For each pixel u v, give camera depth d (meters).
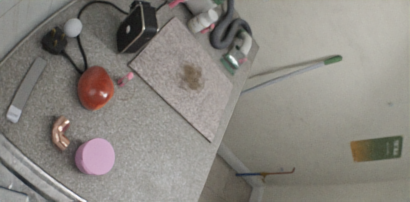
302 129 1.480
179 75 0.579
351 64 0.951
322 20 0.821
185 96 0.592
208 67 0.687
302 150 1.682
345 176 1.809
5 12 0.119
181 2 0.612
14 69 0.223
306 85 1.163
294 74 1.049
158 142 0.515
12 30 0.172
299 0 0.777
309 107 1.293
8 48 0.197
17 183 0.230
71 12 0.316
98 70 0.351
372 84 0.993
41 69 0.272
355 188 1.831
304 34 0.912
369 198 1.687
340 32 0.836
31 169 0.256
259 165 2.080
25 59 0.242
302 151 1.693
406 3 0.573
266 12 0.875
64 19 0.305
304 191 2.138
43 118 0.285
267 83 1.122
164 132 0.534
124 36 0.402
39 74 0.269
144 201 0.461
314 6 0.778
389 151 1.355
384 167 1.526
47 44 0.267
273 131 1.595
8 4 0.113
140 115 0.478
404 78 0.873
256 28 0.962
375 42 0.800
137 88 0.475
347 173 1.760
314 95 1.203
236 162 2.128
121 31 0.407
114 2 0.410
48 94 0.294
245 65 0.906
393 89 0.958
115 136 0.420
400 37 0.716
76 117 0.346
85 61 0.357
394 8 0.623
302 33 0.911
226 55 0.759
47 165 0.287
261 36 0.993
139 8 0.355
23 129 0.248
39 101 0.277
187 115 0.593
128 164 0.440
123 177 0.426
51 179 0.288
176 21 0.579
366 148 1.417
